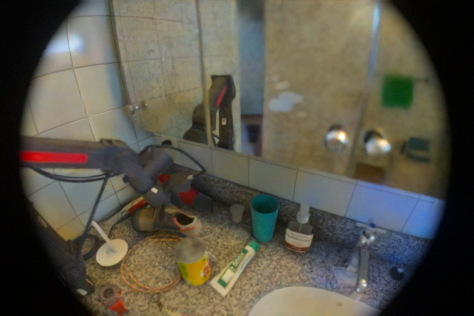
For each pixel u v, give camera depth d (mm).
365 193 454
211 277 468
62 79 469
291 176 546
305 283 453
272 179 585
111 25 549
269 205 570
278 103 333
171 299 415
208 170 721
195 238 464
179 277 459
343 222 495
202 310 395
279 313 497
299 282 453
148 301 408
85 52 505
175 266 495
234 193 667
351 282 429
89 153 338
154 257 519
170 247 551
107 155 366
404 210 416
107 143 372
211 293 430
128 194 750
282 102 329
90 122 570
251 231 599
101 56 550
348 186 471
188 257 417
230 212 676
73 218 568
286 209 578
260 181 613
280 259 507
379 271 443
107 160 369
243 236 583
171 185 448
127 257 515
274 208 556
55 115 474
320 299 472
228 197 693
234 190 661
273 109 343
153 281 455
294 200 575
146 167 433
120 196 719
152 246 553
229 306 402
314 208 543
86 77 528
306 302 490
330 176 485
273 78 319
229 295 426
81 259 383
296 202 570
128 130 697
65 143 311
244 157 608
